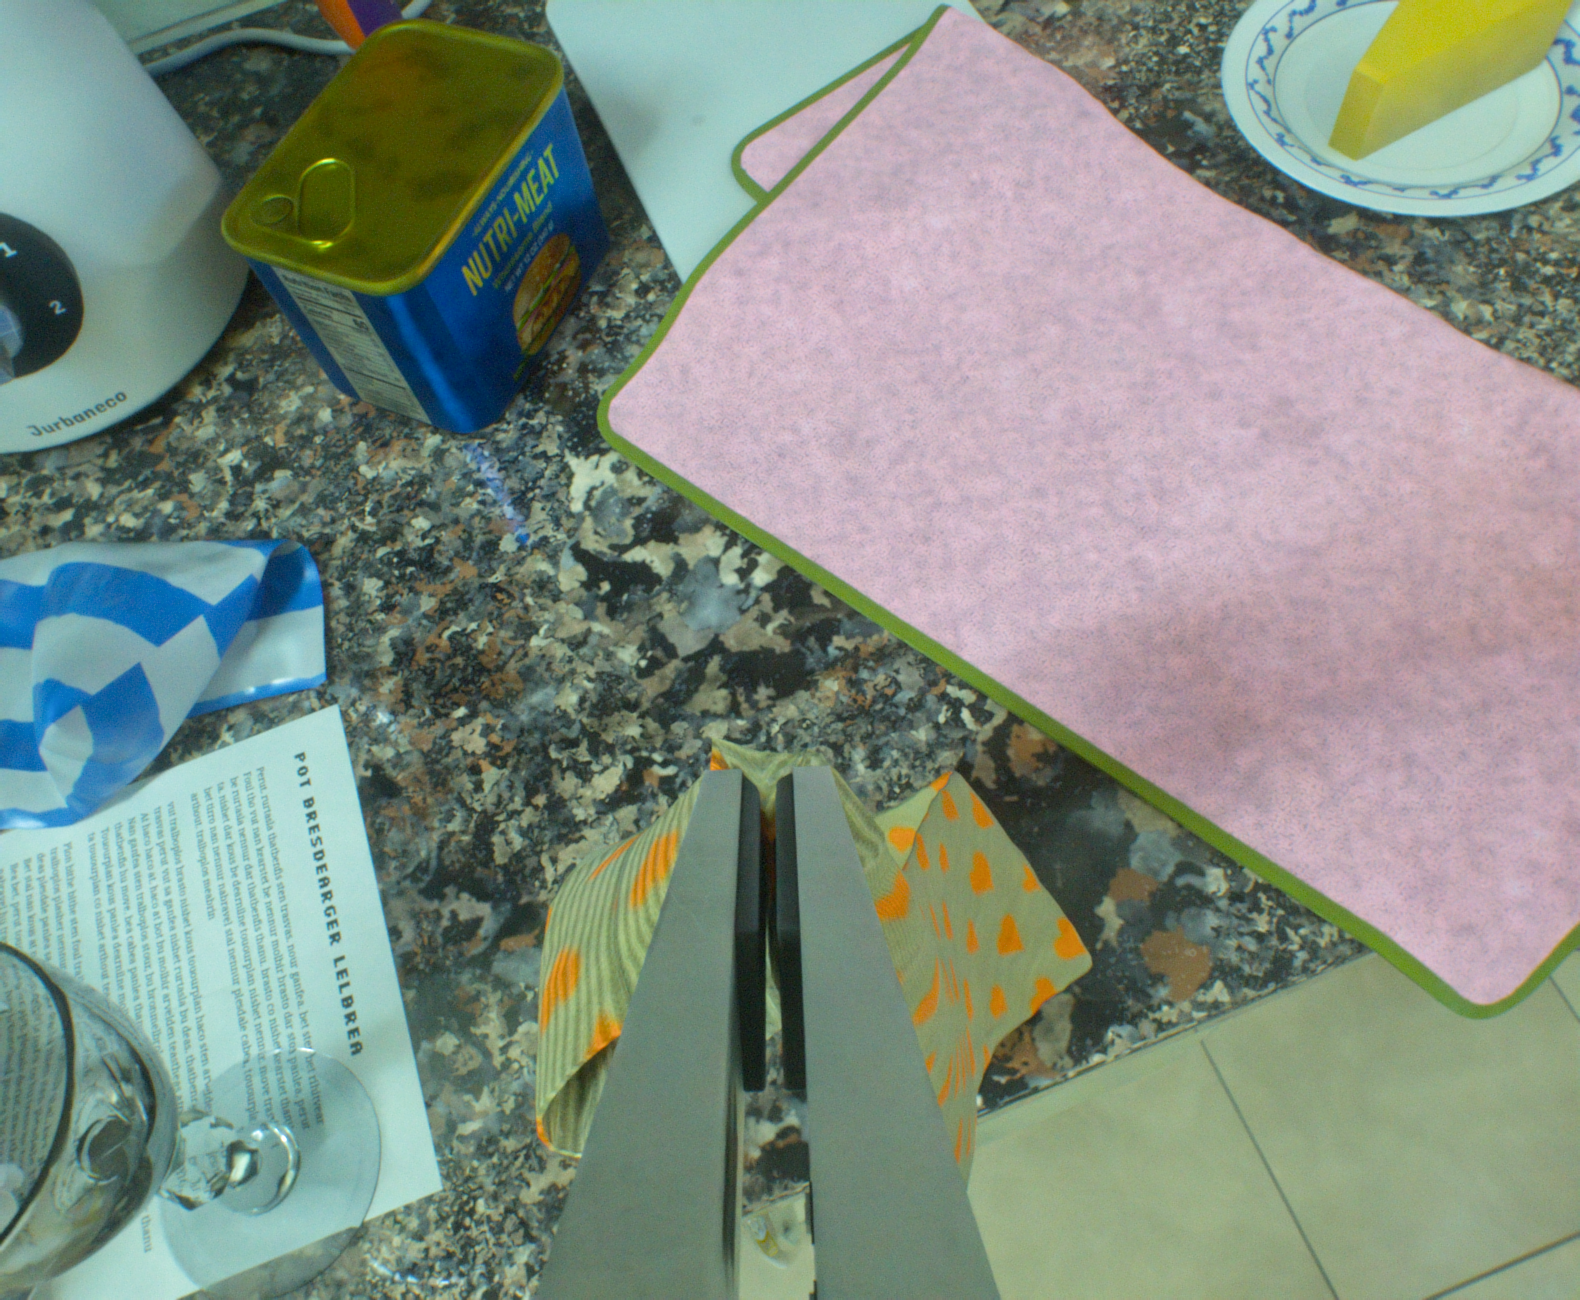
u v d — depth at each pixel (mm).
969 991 325
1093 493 428
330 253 417
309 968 392
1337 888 360
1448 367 429
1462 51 453
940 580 423
